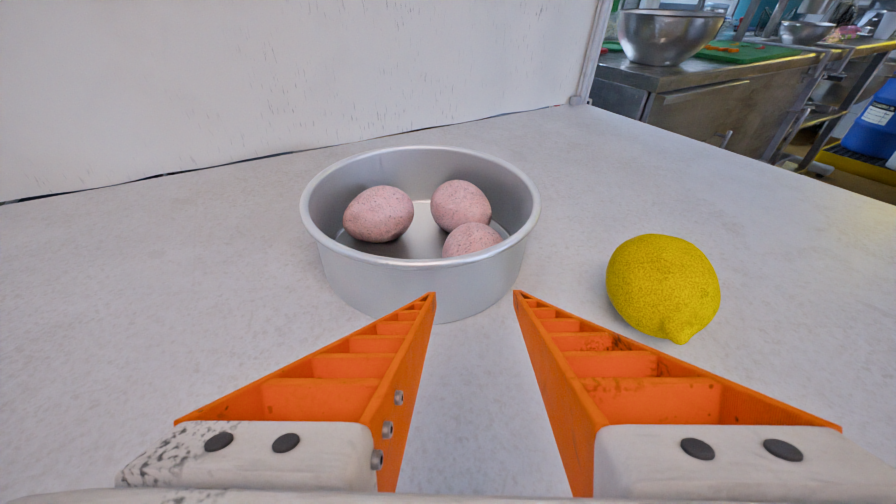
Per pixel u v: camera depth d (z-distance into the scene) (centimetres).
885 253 37.5
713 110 121.4
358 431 6.3
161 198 44.5
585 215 42.7
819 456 5.1
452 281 26.0
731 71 111.7
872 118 253.2
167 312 29.6
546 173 51.8
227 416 7.5
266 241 37.6
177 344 27.1
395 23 53.9
